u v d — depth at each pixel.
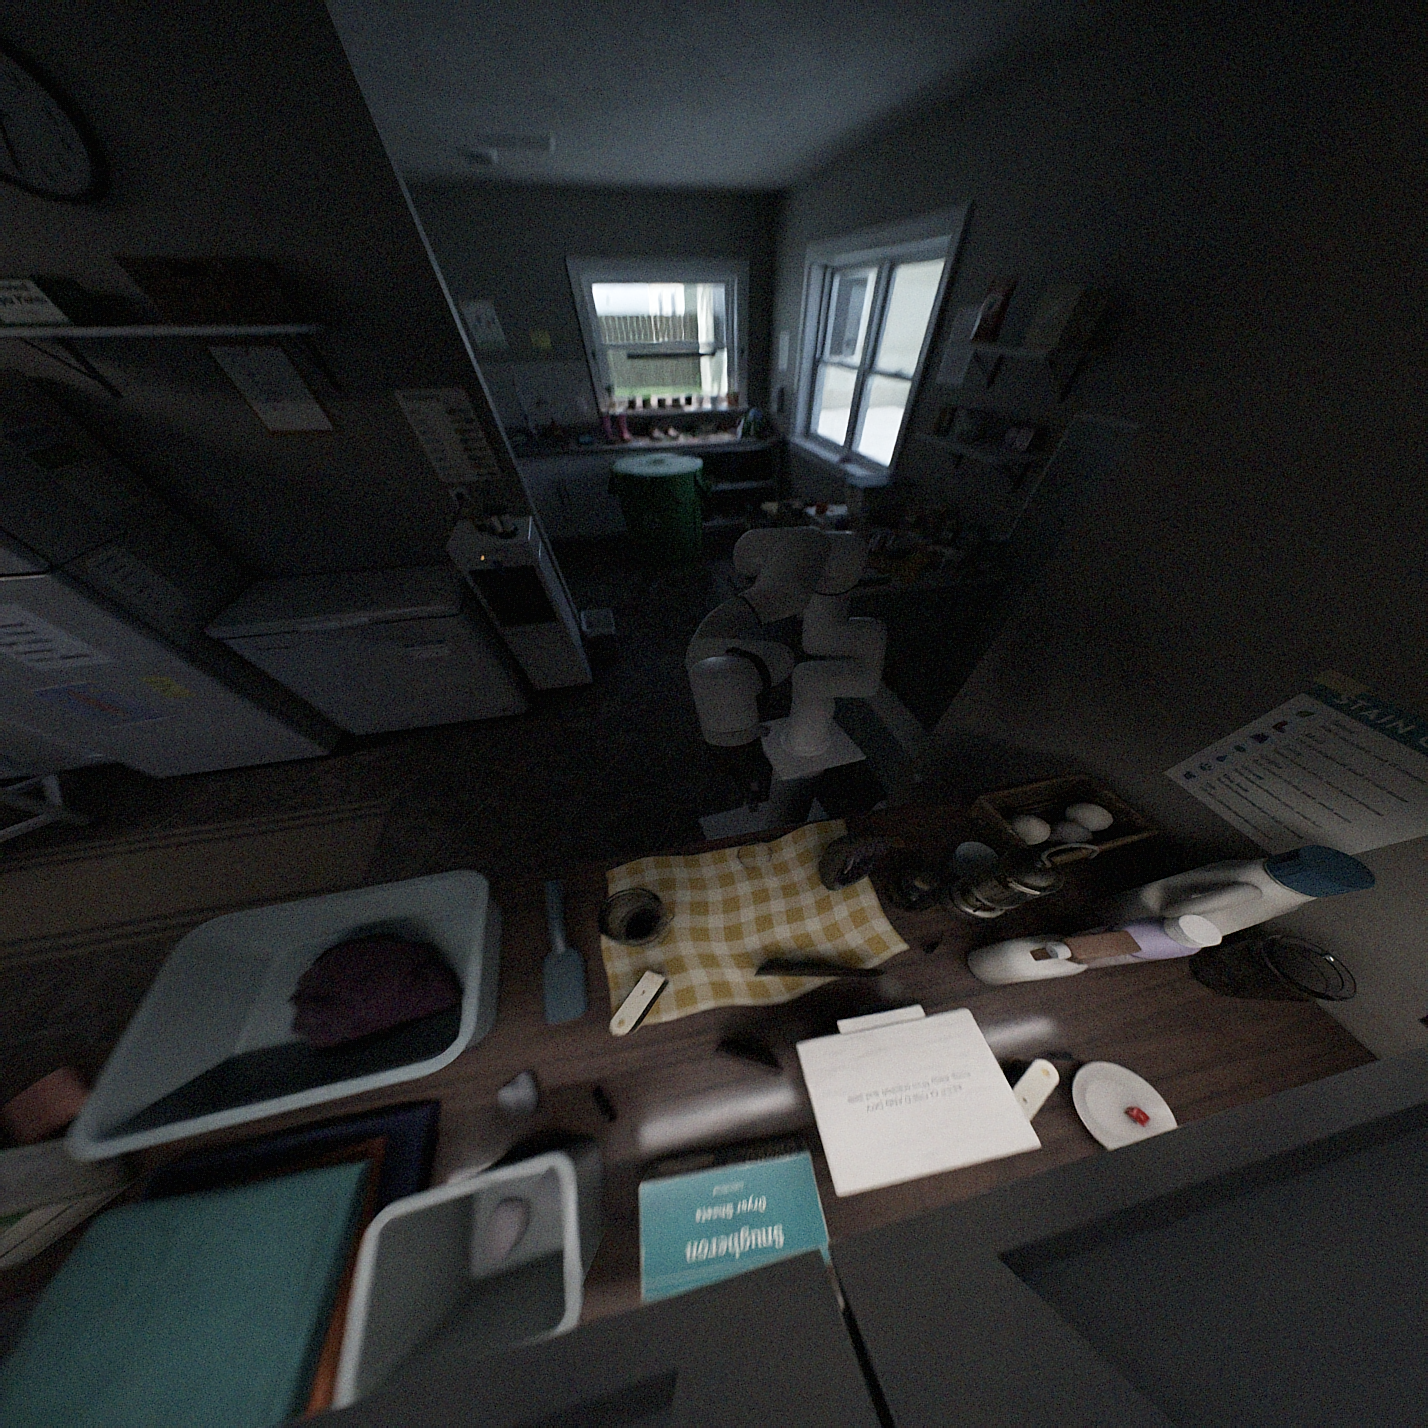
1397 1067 0.237
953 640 2.245
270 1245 0.410
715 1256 0.412
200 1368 0.362
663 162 2.341
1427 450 0.444
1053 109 1.357
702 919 0.724
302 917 0.644
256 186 1.190
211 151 1.135
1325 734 0.562
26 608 1.351
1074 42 1.269
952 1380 0.121
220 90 1.071
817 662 0.893
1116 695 0.805
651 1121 0.545
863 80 1.513
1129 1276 0.152
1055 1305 0.148
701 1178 0.449
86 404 1.463
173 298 1.187
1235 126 1.027
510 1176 0.403
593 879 0.776
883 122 1.857
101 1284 0.393
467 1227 0.473
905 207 1.980
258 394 1.523
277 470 1.713
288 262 1.306
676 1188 0.444
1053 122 1.366
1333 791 0.568
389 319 1.442
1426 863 0.511
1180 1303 0.137
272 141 1.140
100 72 1.025
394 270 1.359
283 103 1.101
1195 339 1.183
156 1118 0.498
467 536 1.840
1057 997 0.640
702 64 1.406
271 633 1.726
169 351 1.403
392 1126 0.520
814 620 0.836
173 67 1.037
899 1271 0.171
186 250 1.252
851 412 2.918
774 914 0.729
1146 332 1.278
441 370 1.570
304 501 1.817
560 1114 0.550
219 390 1.499
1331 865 0.524
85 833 1.902
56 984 1.474
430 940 0.699
